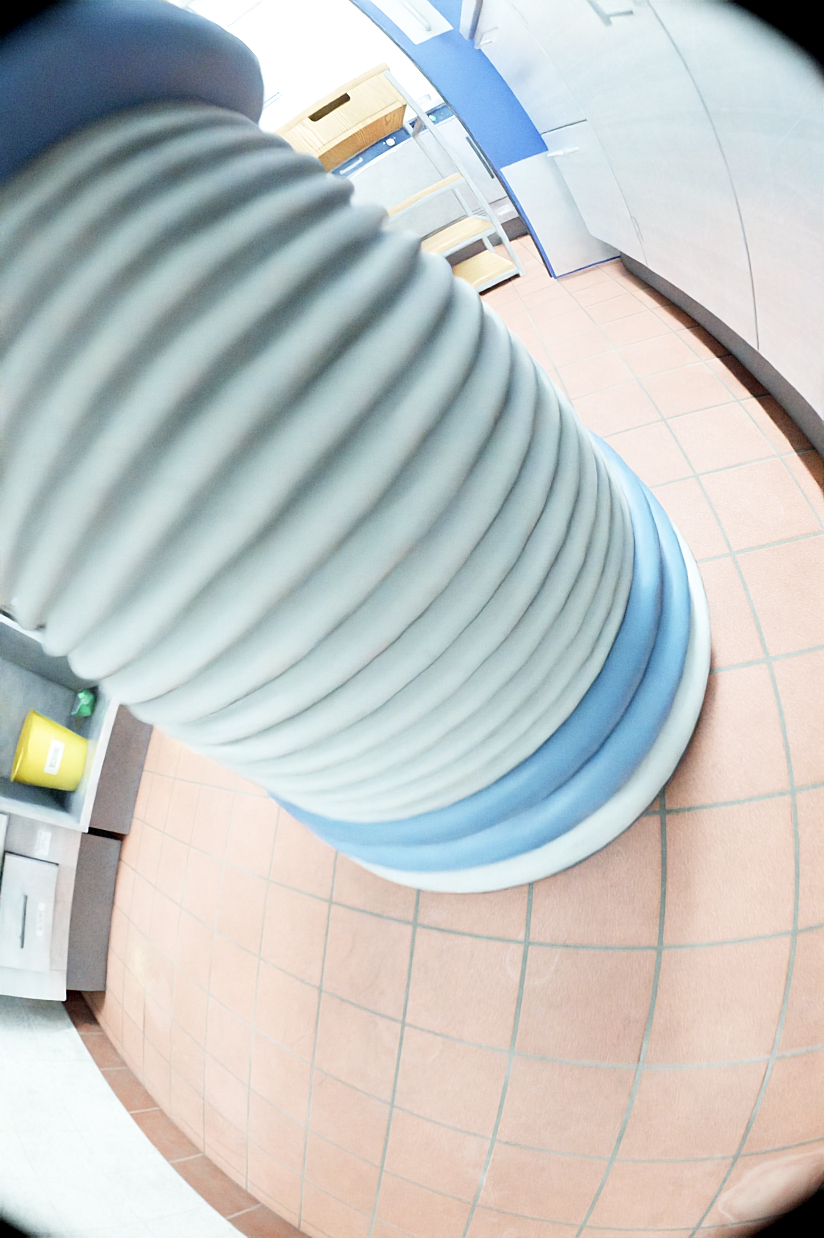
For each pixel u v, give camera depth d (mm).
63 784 865
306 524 124
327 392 111
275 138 87
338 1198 188
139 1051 529
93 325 78
